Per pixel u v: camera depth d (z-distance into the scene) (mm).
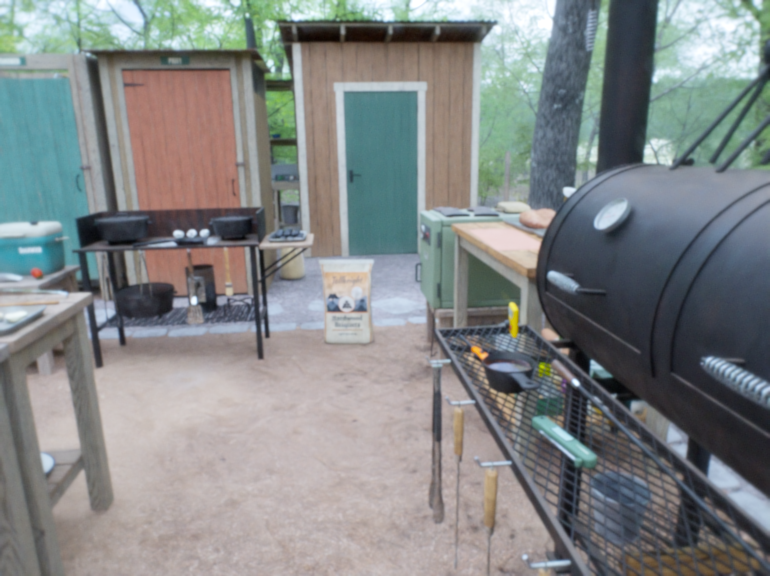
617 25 1601
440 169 6852
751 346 828
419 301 4880
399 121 6661
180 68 4645
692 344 956
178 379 3291
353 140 6663
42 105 4605
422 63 6521
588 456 909
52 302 1812
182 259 5035
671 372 1023
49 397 3079
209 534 1950
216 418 2800
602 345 1313
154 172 4824
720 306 906
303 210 6793
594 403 1114
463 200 6977
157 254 5002
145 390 3147
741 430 854
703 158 17366
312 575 1753
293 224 8455
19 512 1515
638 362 1136
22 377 1557
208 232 3734
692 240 1031
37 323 1618
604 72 1673
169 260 5026
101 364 3489
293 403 2951
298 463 2383
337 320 3803
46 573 1669
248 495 2168
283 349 3757
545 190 4480
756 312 834
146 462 2412
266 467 2358
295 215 8506
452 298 3351
